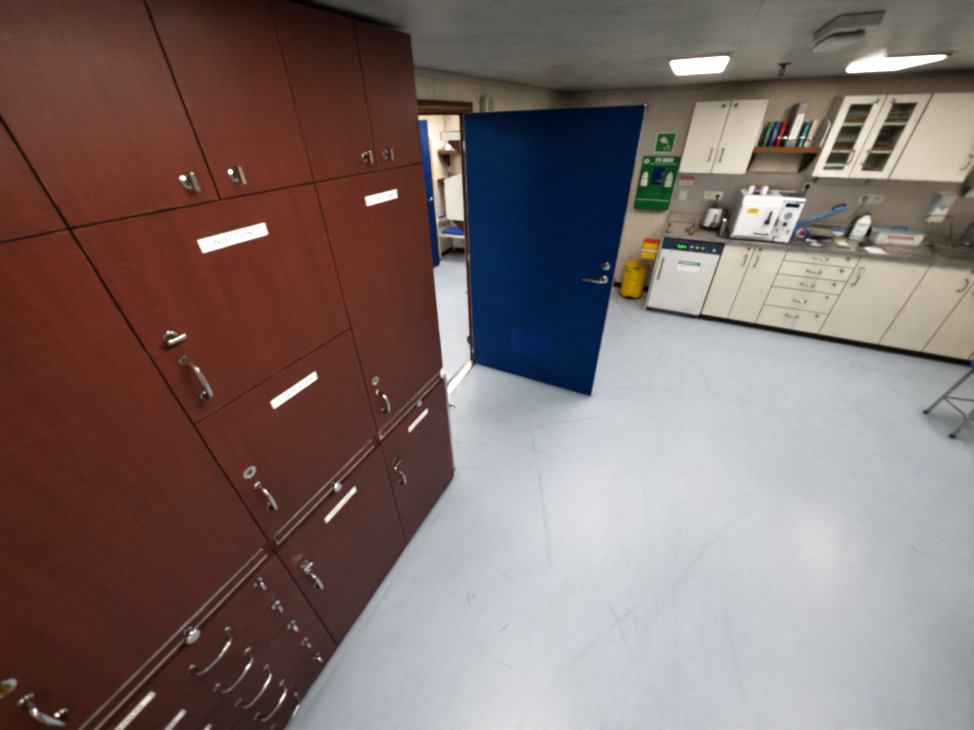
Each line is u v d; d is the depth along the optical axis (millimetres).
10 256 502
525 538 1939
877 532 1888
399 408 1488
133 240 618
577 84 3063
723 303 3713
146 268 644
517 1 868
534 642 1547
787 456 2333
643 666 1464
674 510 2045
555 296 2606
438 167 5411
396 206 1189
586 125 1991
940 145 2685
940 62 2180
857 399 2765
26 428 555
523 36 1236
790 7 978
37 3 470
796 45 1543
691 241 3607
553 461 2370
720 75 2685
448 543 1930
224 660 994
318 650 1376
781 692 1377
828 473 2211
